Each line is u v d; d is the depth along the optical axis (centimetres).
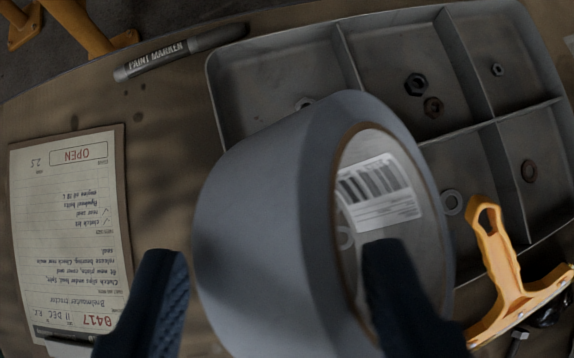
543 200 30.5
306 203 8.3
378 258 8.7
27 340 23.8
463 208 29.7
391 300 7.3
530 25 31.2
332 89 30.8
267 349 8.7
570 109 29.0
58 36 118.5
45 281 25.2
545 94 32.4
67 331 24.5
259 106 30.1
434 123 31.0
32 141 27.7
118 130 28.7
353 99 12.2
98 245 26.6
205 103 30.2
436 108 31.3
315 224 8.4
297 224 7.9
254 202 9.1
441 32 32.0
